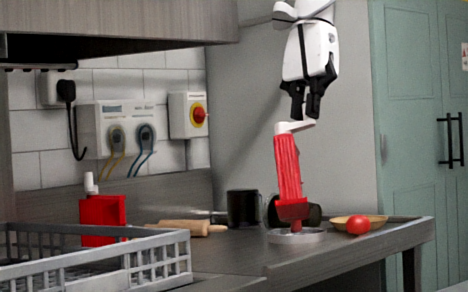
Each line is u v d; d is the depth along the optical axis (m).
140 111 2.401
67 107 2.225
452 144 2.866
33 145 2.213
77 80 2.340
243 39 2.688
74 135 2.327
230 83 2.724
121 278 1.538
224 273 1.782
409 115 2.608
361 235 2.201
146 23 1.496
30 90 2.209
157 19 1.519
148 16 1.500
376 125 2.460
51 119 2.264
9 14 1.260
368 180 2.482
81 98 2.350
